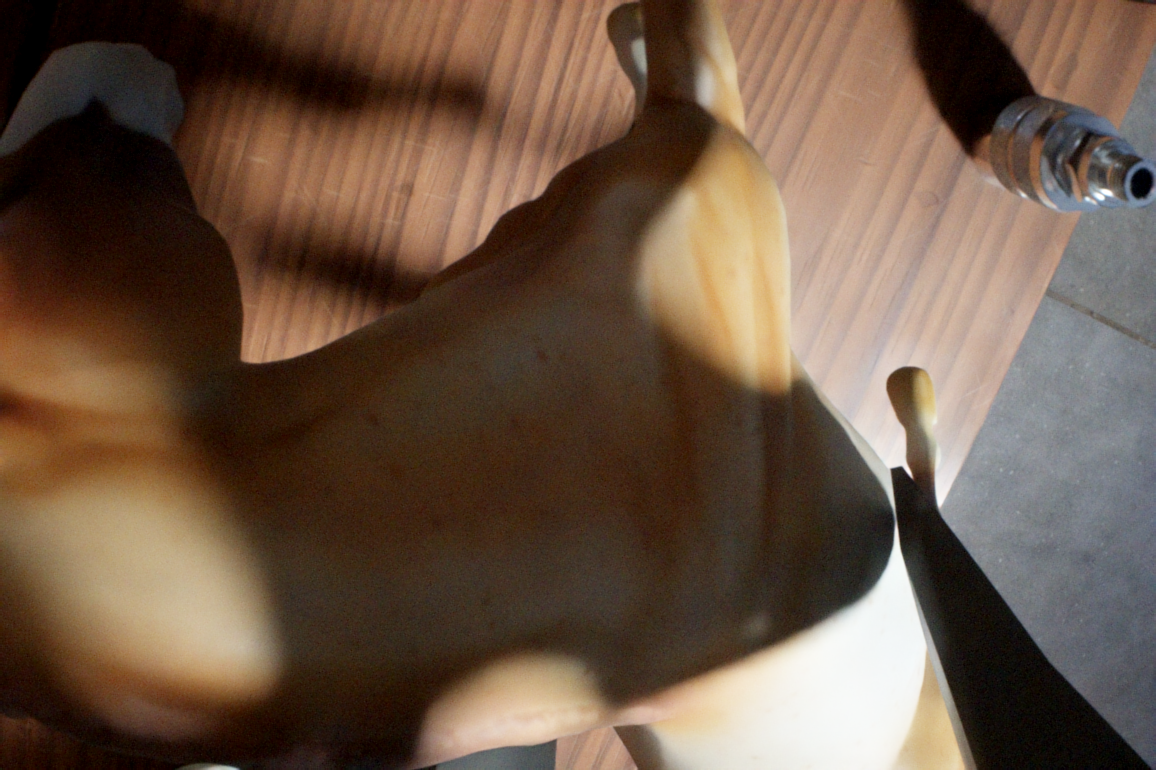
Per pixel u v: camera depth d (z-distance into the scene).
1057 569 1.129
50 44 0.189
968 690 0.098
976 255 0.302
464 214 0.250
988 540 1.072
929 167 0.281
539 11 0.226
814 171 0.272
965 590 0.107
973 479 1.021
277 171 0.228
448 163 0.242
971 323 0.315
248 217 0.232
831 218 0.282
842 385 0.314
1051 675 0.096
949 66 0.264
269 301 0.246
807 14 0.245
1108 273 0.933
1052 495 1.066
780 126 0.262
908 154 0.277
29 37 0.187
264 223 0.235
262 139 0.223
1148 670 1.285
